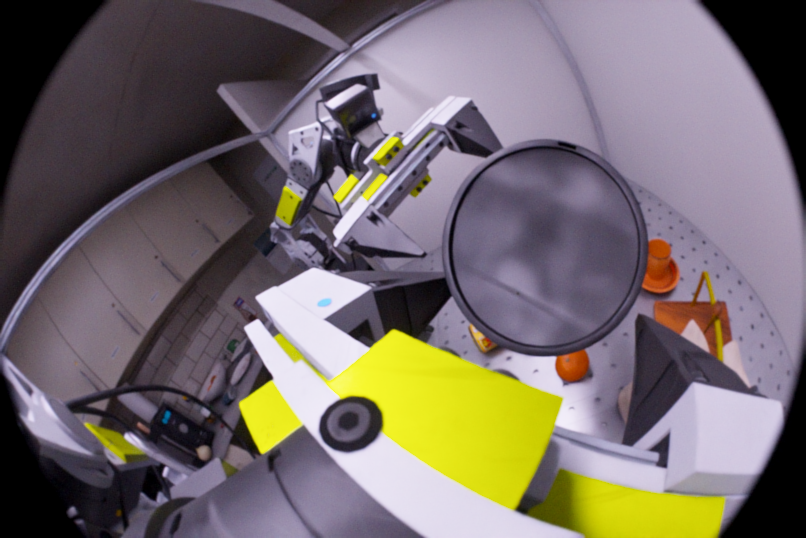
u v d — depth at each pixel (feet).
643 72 0.579
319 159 0.936
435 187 2.649
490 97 1.858
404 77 1.832
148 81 1.080
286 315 0.226
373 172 0.692
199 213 3.654
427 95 1.947
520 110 1.883
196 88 2.234
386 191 0.687
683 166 0.745
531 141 0.257
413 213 2.910
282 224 1.363
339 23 2.895
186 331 3.510
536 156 0.262
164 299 2.652
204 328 3.909
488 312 0.323
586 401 0.966
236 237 5.081
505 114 1.952
